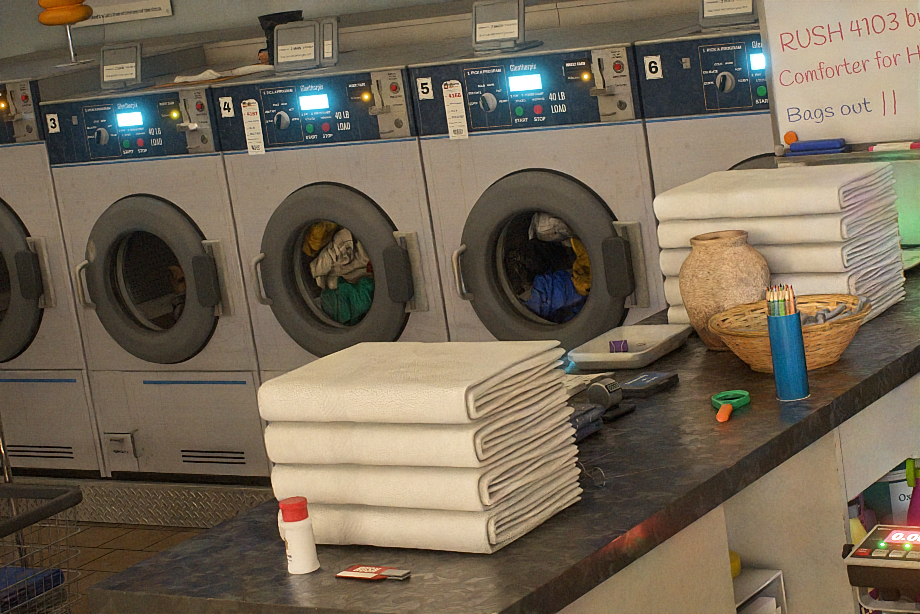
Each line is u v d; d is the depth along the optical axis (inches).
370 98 253.12
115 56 286.96
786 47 180.33
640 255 236.97
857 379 135.75
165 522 287.88
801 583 136.82
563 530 112.94
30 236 290.94
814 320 142.61
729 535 139.01
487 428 110.16
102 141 278.66
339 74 255.21
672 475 120.25
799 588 136.99
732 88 226.52
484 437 109.95
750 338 138.54
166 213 273.86
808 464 134.56
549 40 254.46
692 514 116.86
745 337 138.71
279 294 265.65
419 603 104.49
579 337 242.29
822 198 148.39
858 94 177.67
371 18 311.74
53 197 286.87
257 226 268.00
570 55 236.96
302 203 260.36
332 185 259.15
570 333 242.78
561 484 116.18
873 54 176.12
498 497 110.44
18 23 382.22
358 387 112.76
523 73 240.92
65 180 284.89
